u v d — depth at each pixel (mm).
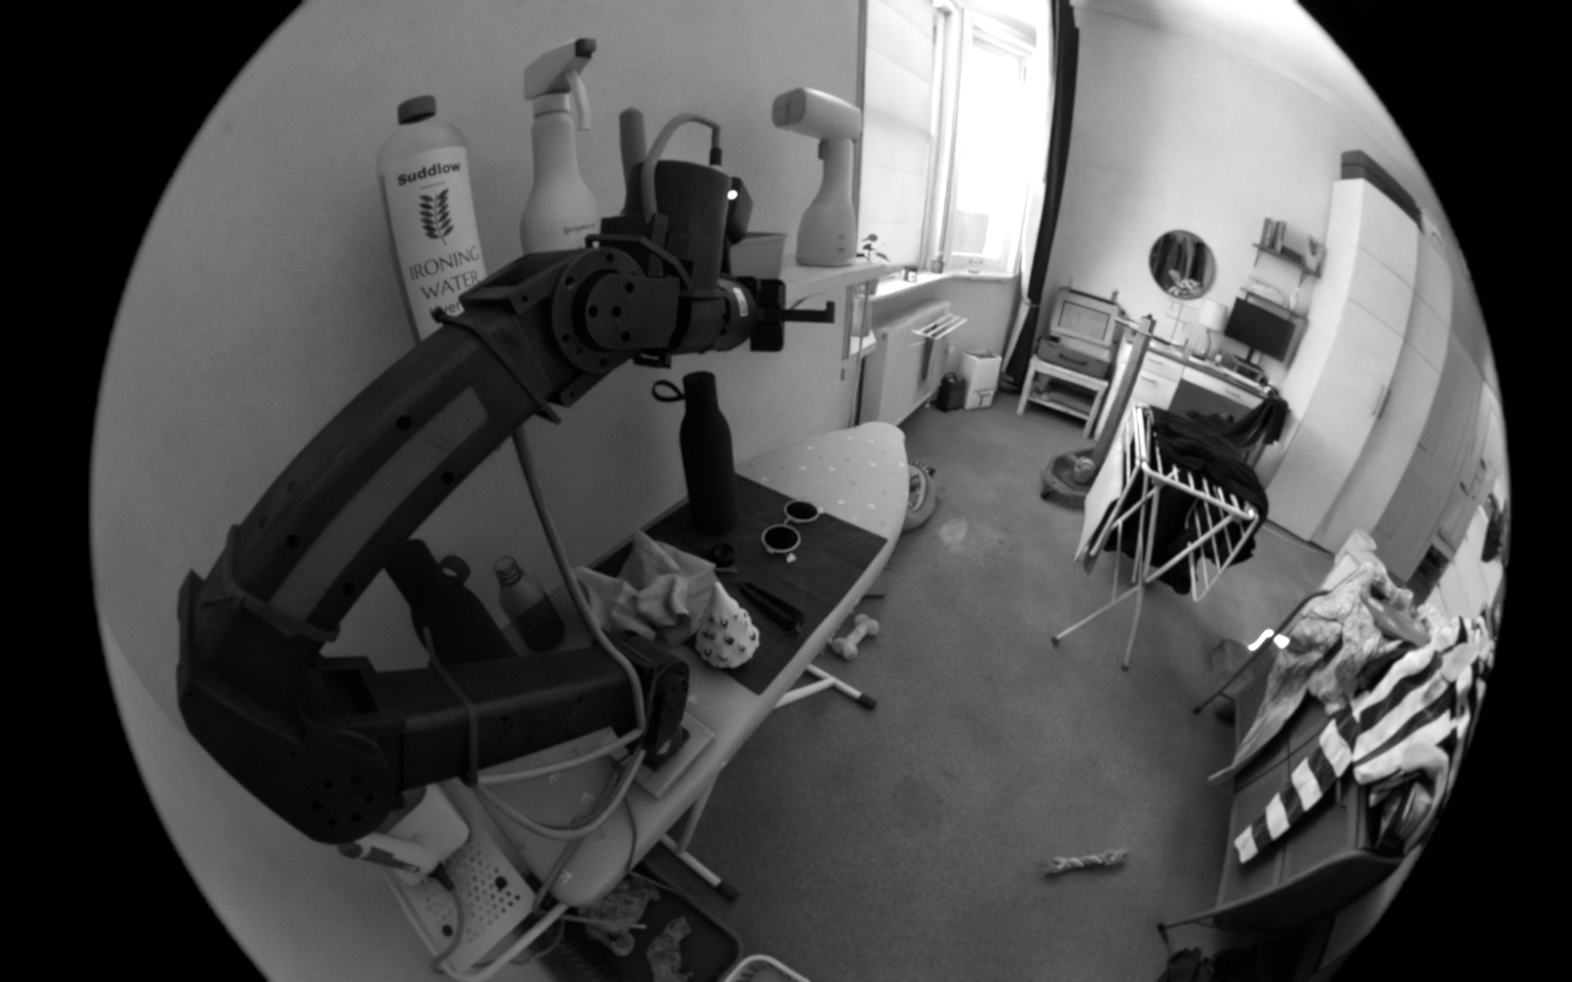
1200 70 1269
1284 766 650
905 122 1606
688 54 416
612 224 211
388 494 129
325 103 143
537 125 271
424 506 144
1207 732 1134
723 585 603
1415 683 281
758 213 666
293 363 241
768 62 516
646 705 325
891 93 1433
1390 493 1324
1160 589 1686
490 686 215
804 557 648
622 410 615
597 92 363
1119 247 2360
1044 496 2171
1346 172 834
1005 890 873
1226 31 849
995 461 2474
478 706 193
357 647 370
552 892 294
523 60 277
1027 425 2855
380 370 322
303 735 92
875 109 1402
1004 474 2371
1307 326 1670
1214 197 1756
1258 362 2068
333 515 109
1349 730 438
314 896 202
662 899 867
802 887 916
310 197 187
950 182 2145
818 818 1064
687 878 920
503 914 277
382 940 254
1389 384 1127
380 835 218
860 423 2265
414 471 137
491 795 190
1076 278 2661
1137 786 1042
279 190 155
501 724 205
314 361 259
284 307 213
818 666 1453
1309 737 604
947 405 2896
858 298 1268
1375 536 1668
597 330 181
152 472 115
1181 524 1525
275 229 171
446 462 148
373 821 119
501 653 380
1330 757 464
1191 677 1321
